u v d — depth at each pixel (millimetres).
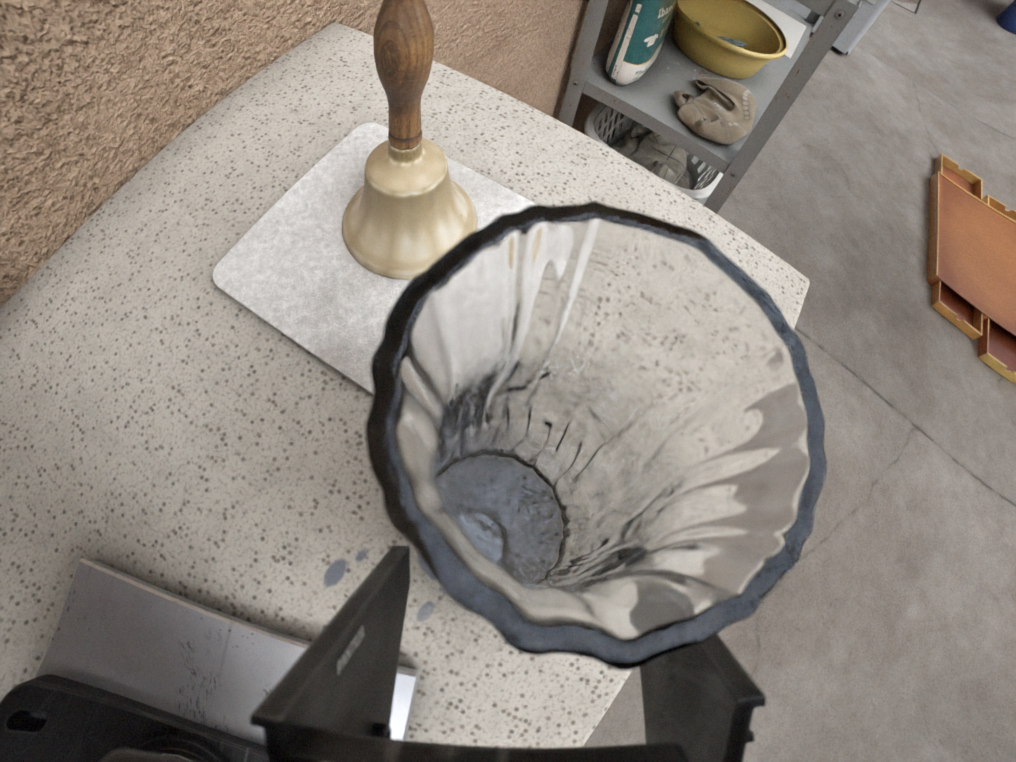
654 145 1313
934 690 1061
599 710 229
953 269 1568
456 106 359
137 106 283
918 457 1310
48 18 213
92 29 230
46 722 175
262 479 253
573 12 816
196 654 204
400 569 122
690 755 70
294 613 231
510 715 225
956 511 1259
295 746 55
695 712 72
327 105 349
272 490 252
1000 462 1343
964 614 1144
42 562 218
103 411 253
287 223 303
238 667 205
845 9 560
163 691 194
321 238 302
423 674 228
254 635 212
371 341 282
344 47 377
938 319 1524
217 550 237
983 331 1512
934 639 1111
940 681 1071
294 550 242
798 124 1789
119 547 228
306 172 324
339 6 386
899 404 1367
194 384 266
